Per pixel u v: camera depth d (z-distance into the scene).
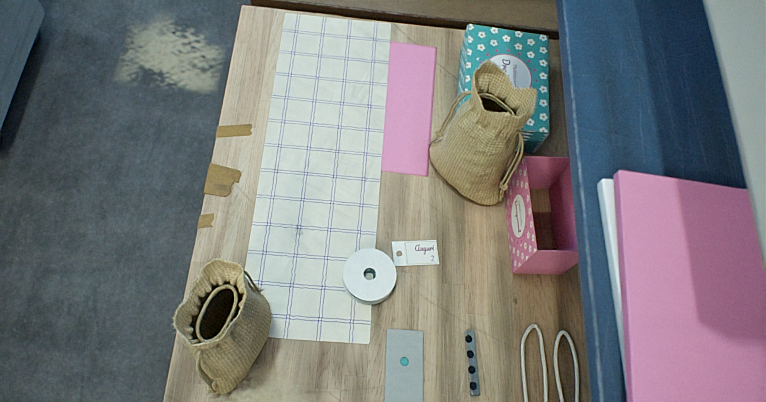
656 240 0.490
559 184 1.027
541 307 0.984
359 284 0.940
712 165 0.555
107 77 2.131
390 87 1.138
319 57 1.151
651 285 0.473
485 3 1.314
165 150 2.033
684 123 0.572
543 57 1.101
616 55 0.599
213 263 0.696
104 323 1.778
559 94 1.168
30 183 1.938
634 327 0.457
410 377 0.914
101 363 1.731
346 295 0.960
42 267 1.829
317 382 0.902
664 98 0.582
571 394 0.930
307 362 0.913
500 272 1.003
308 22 1.183
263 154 1.053
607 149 0.551
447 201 1.049
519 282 0.999
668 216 0.500
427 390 0.912
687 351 0.453
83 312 1.785
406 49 1.179
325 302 0.953
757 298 0.477
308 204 1.021
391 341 0.934
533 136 1.050
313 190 1.033
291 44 1.157
